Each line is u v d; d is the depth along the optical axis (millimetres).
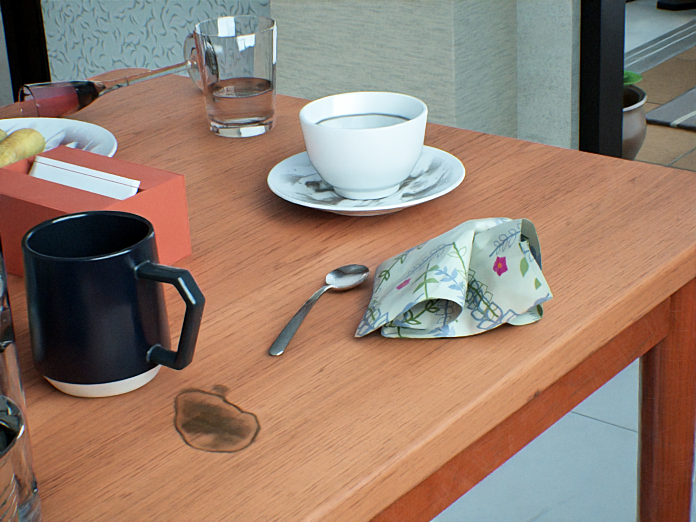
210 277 1022
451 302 911
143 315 854
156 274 836
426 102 2793
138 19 3567
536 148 1234
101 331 843
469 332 914
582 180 1160
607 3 2787
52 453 812
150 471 790
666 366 1153
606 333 954
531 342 907
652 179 1155
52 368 858
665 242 1039
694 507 2090
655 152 3452
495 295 903
